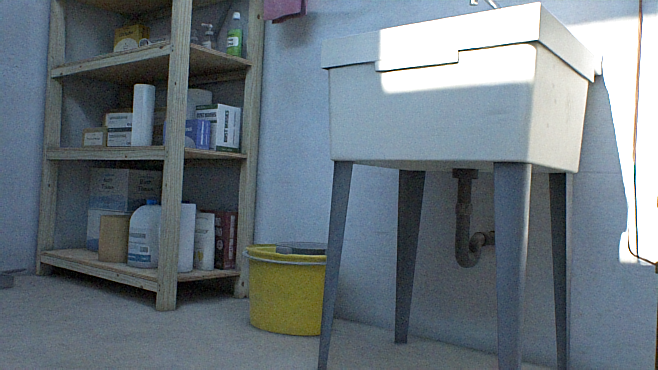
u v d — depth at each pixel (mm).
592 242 1540
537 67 1134
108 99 2959
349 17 2111
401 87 1306
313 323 1795
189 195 2685
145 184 2701
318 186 2173
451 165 1386
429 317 1846
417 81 1279
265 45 2395
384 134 1337
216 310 2095
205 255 2298
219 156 2326
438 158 1247
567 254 1425
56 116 2689
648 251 1455
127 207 2619
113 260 2384
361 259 2029
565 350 1457
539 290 1625
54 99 2679
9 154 2582
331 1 2171
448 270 1810
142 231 2279
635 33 1496
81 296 2225
